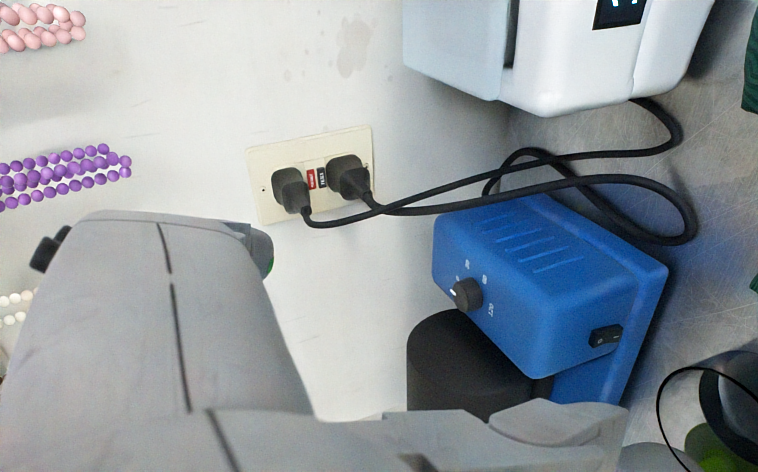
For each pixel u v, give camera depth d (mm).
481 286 388
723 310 324
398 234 512
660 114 320
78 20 262
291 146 411
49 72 324
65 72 327
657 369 393
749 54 253
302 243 475
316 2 362
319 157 426
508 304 359
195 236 85
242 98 381
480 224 411
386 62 407
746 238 296
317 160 426
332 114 415
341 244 492
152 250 73
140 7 322
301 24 367
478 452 81
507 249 373
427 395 423
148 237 78
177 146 383
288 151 413
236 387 56
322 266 499
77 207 381
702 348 348
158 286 66
